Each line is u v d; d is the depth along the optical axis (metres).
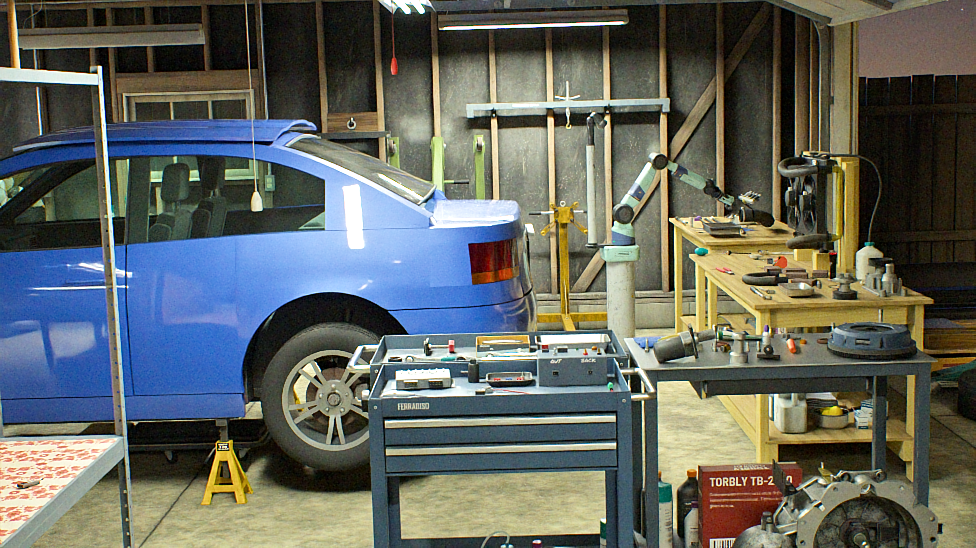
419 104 9.209
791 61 9.151
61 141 5.460
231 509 5.399
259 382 5.693
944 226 11.662
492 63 9.080
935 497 5.279
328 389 5.458
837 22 7.444
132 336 5.373
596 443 3.400
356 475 5.842
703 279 7.041
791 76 9.165
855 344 3.923
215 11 9.129
